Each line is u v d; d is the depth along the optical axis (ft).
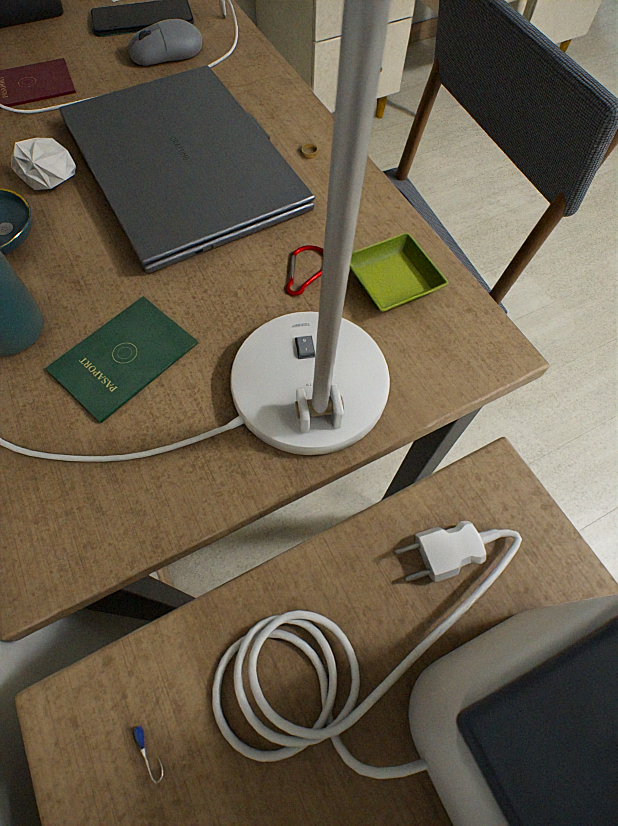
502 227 5.306
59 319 1.670
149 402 1.531
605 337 4.659
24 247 1.817
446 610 1.087
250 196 1.855
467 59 2.450
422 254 1.756
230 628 1.062
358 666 1.008
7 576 1.287
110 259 1.798
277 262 1.807
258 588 1.101
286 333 1.582
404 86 6.469
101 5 2.618
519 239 5.228
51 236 1.845
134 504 1.382
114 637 2.034
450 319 1.702
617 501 3.920
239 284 1.756
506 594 1.105
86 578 1.289
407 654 1.045
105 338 1.621
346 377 1.510
